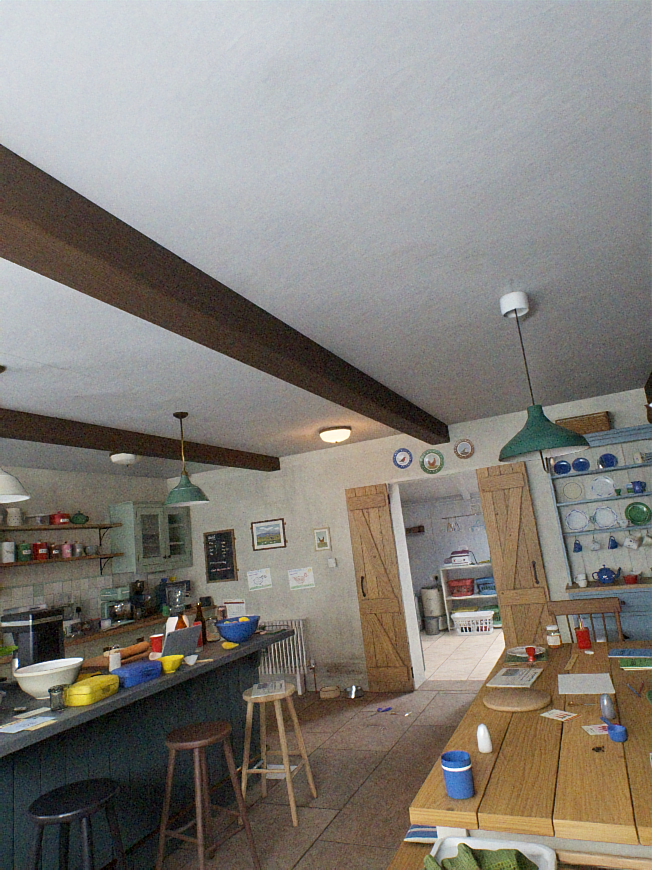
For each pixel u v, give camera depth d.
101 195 1.514
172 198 1.561
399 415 3.961
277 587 6.004
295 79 1.210
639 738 1.730
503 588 4.964
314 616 5.778
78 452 4.726
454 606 8.439
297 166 1.490
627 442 4.769
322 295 2.282
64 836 2.113
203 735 2.585
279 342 2.427
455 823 1.412
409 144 1.456
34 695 2.477
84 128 1.278
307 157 1.460
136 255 1.662
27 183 1.343
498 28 1.146
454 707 4.618
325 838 2.804
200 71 1.163
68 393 3.148
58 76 1.137
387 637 5.336
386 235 1.885
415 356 3.211
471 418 5.261
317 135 1.385
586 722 1.912
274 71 1.184
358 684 5.474
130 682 2.524
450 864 1.161
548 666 2.687
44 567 5.093
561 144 1.526
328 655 5.657
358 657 5.524
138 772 2.714
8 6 0.987
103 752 2.556
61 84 1.156
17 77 1.129
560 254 2.171
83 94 1.187
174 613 3.919
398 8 1.076
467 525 8.522
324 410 4.257
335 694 5.337
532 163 1.593
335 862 2.584
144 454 4.413
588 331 3.129
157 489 6.646
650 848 1.310
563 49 1.216
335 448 5.936
